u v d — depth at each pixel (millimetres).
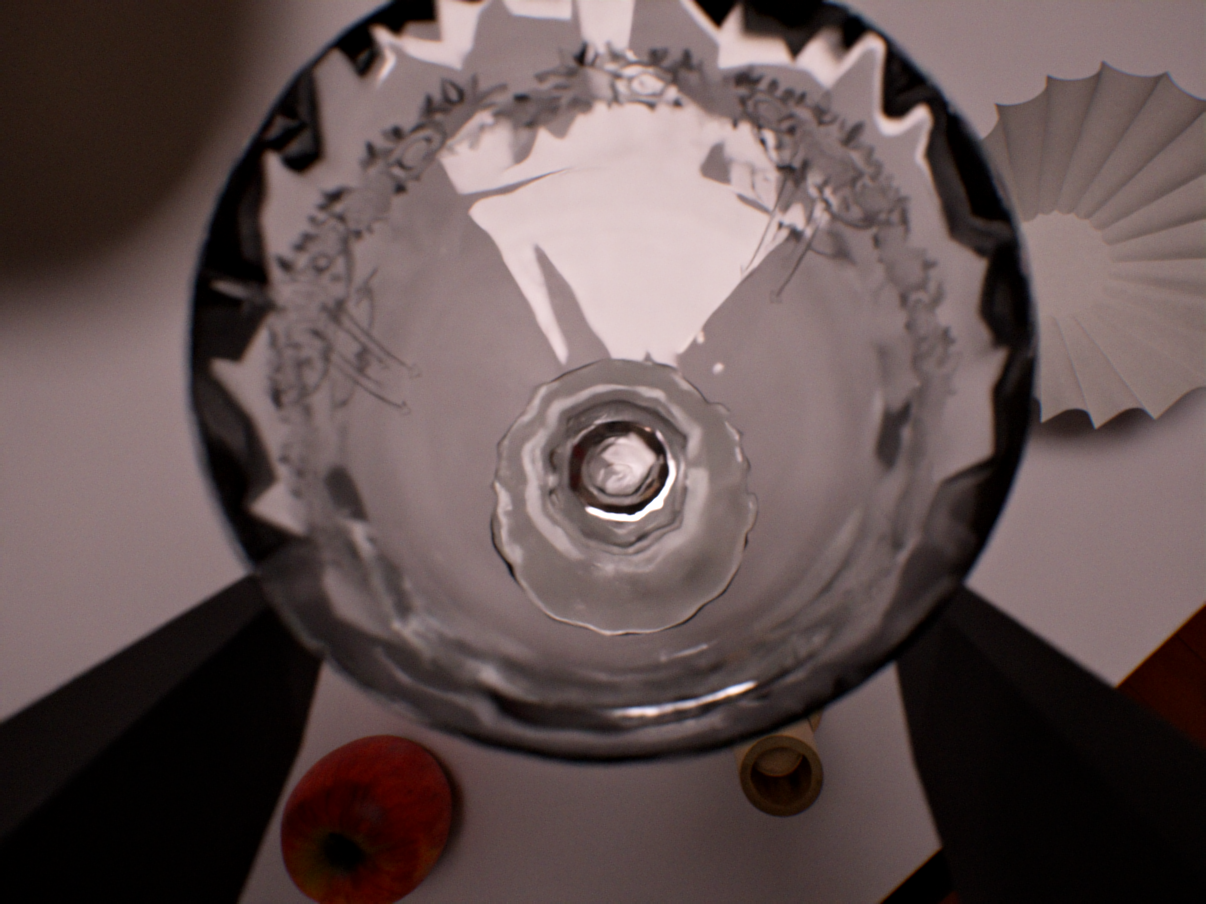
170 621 84
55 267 455
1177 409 410
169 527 453
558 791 440
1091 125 377
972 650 82
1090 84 358
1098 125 375
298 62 441
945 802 88
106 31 449
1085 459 414
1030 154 380
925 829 425
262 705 88
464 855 445
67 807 63
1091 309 411
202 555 452
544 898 442
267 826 91
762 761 347
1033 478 417
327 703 449
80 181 452
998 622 86
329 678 448
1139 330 391
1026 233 414
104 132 451
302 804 391
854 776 427
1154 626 414
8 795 61
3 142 455
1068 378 375
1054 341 397
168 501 453
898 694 425
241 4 443
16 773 63
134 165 450
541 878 442
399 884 390
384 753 403
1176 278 387
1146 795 63
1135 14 407
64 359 456
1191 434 410
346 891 387
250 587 91
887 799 426
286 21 441
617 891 439
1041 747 72
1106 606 415
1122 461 413
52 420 457
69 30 451
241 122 444
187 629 83
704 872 435
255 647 86
